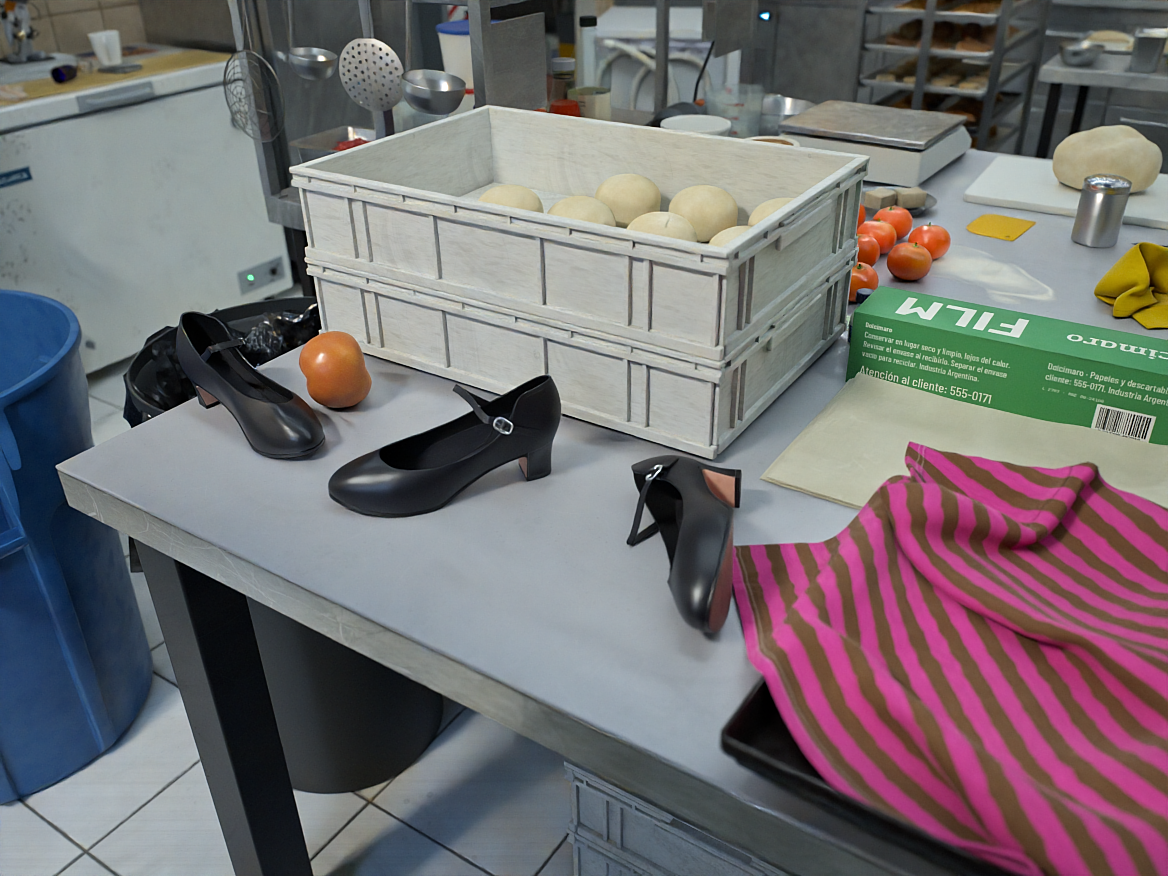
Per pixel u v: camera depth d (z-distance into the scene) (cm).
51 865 171.7
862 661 72.2
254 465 110.2
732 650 83.5
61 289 307.2
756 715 71.4
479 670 82.3
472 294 116.8
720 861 113.1
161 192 326.9
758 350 112.2
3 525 161.0
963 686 74.5
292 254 388.4
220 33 357.1
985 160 209.5
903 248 150.8
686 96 394.3
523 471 107.1
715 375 102.8
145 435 116.3
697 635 85.2
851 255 128.3
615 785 118.5
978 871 59.1
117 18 371.8
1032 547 88.9
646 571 92.8
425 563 94.5
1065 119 450.9
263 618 160.3
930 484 87.6
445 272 118.7
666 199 141.7
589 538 97.4
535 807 180.3
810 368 128.1
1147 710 69.7
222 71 333.4
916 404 118.0
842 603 79.1
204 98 330.9
